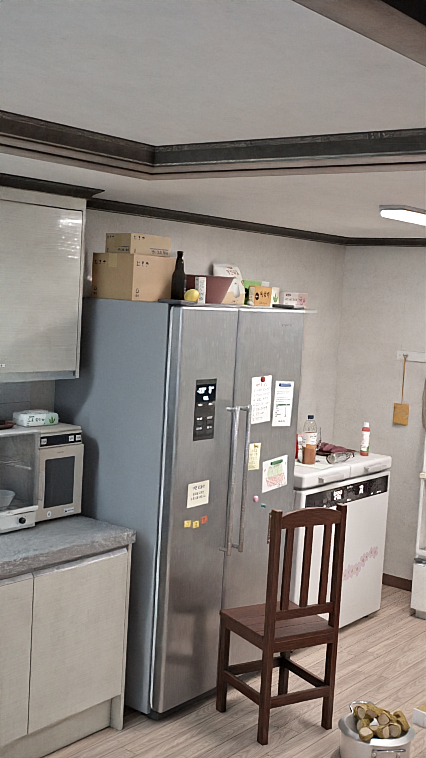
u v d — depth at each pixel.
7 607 3.376
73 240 3.919
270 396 4.351
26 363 3.789
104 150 2.851
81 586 3.660
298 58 1.779
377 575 5.444
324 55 1.746
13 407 4.157
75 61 1.905
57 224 3.842
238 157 2.819
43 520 3.924
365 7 1.239
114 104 2.336
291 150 2.695
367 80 1.926
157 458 3.915
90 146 2.803
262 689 3.859
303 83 1.986
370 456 5.384
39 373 3.867
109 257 4.106
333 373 6.273
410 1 1.277
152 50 1.781
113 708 3.940
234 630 4.044
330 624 4.011
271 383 4.347
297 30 1.591
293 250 5.757
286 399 4.457
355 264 6.188
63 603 3.593
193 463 3.957
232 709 4.181
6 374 3.734
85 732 3.841
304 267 5.871
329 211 4.366
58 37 1.725
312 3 1.235
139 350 3.956
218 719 4.075
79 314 3.988
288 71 1.887
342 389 6.284
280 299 5.494
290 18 1.524
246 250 5.386
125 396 4.016
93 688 3.771
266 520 4.429
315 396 6.125
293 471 4.570
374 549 5.381
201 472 4.005
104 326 4.079
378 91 2.022
